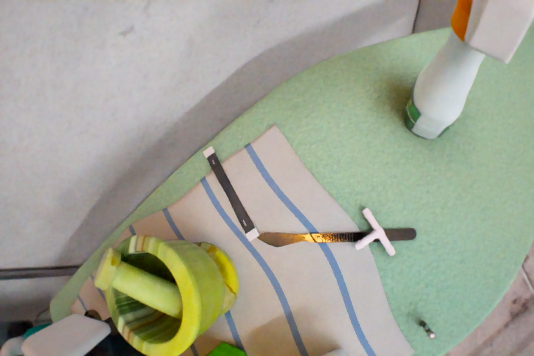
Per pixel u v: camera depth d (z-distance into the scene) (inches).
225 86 15.92
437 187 8.38
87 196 15.63
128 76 10.88
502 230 7.32
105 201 17.47
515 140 7.56
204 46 12.26
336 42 18.24
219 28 11.79
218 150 11.11
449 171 8.32
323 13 14.70
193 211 10.95
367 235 8.65
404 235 8.40
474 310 7.16
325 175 9.65
